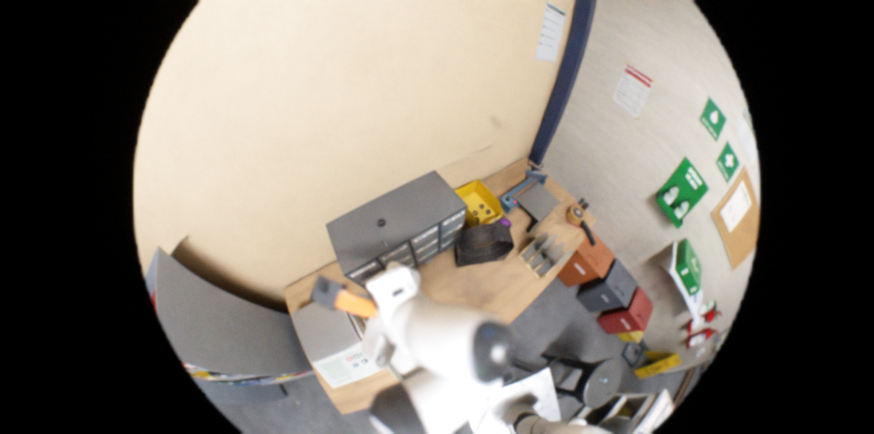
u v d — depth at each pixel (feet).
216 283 1.082
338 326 1.615
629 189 3.126
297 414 1.594
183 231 0.544
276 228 1.547
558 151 4.551
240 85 0.617
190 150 0.464
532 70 2.306
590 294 4.074
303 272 2.259
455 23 1.287
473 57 1.678
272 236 1.556
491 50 1.715
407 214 1.975
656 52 1.243
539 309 4.577
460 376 0.393
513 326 4.313
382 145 1.839
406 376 1.563
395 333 0.643
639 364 2.426
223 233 1.030
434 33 1.280
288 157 1.254
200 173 0.626
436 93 1.779
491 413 1.443
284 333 1.603
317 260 2.310
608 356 3.166
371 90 1.373
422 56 1.399
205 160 0.635
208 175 0.707
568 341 3.837
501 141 3.162
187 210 0.571
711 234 1.078
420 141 2.116
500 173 3.671
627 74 2.094
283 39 0.647
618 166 3.212
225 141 0.736
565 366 3.294
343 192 1.907
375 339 0.828
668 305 2.196
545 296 4.815
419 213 1.990
